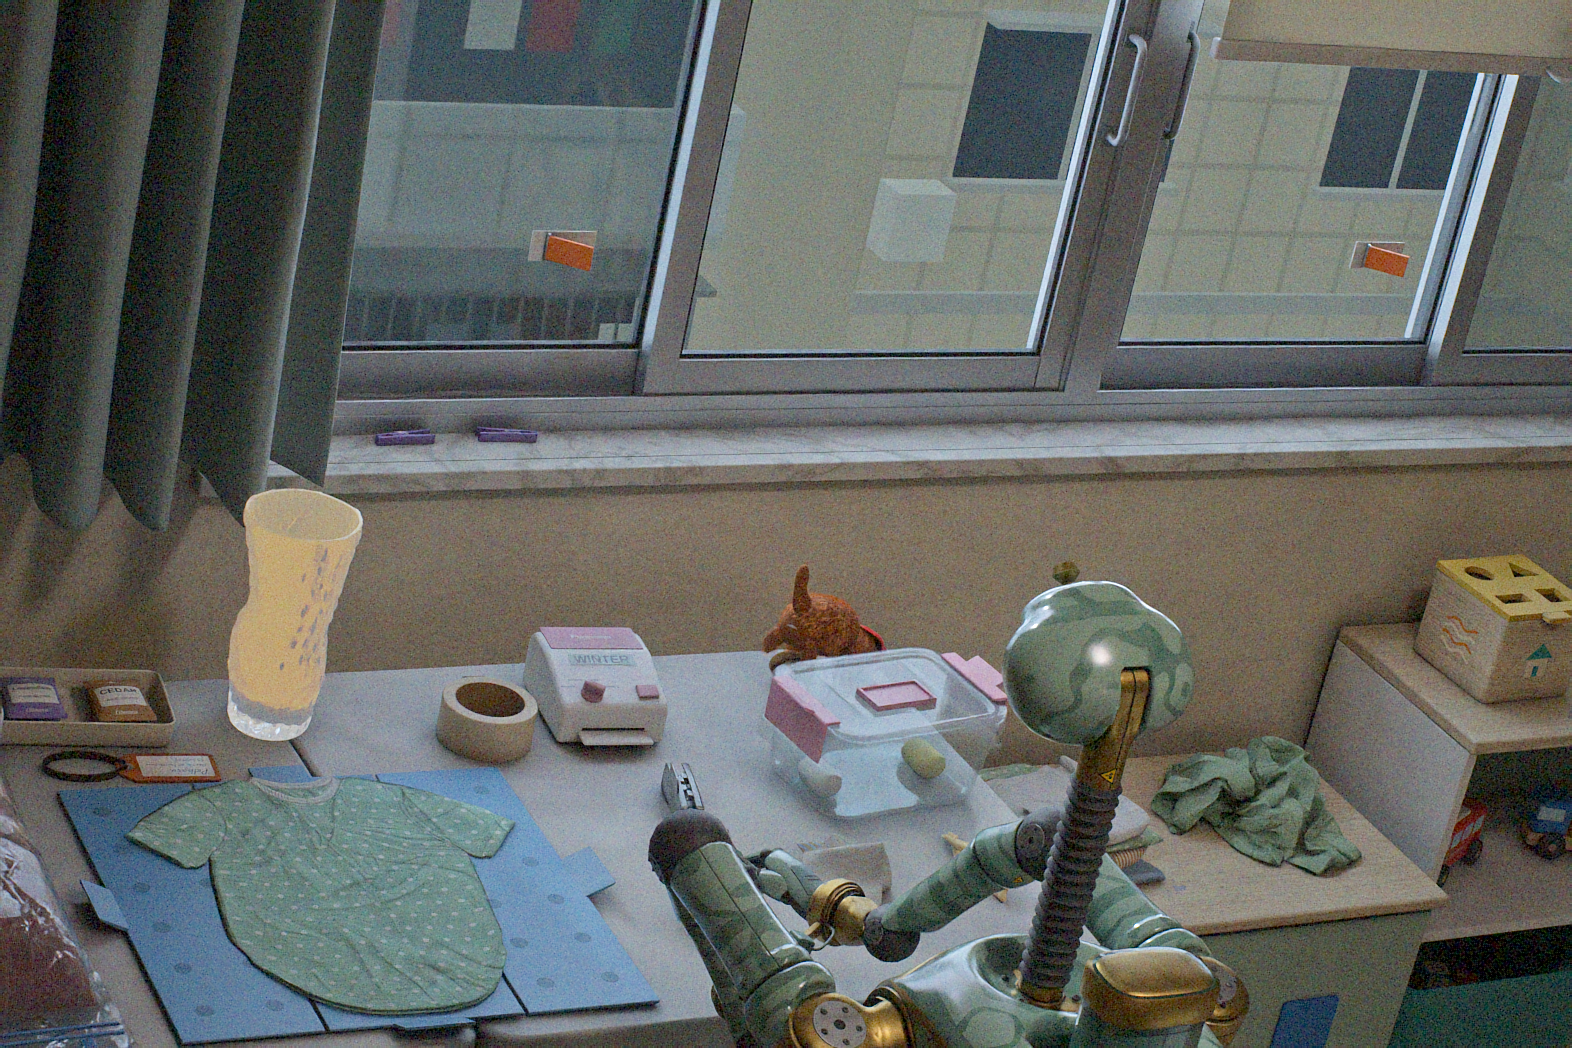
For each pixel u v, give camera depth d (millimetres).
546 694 3795
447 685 3740
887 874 3620
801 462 4174
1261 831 4457
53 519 3588
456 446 4018
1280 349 4619
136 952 3235
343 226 3675
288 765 3615
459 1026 3244
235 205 3636
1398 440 4634
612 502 4110
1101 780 2831
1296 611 4699
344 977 3259
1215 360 4576
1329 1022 4475
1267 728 4776
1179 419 4542
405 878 3441
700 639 4262
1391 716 4636
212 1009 3174
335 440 3967
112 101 3399
